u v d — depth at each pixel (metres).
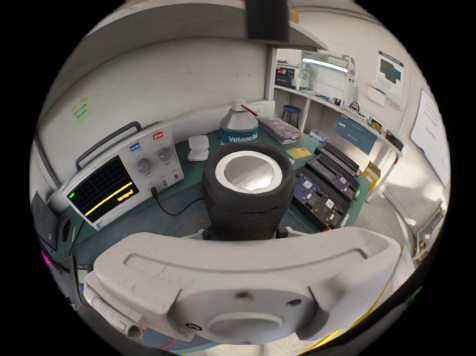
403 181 0.865
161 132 0.218
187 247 0.081
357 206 0.276
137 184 0.238
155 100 0.347
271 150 0.116
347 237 0.072
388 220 0.930
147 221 0.243
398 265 0.126
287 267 0.058
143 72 0.254
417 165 0.571
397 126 0.748
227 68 0.410
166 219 0.252
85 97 0.149
